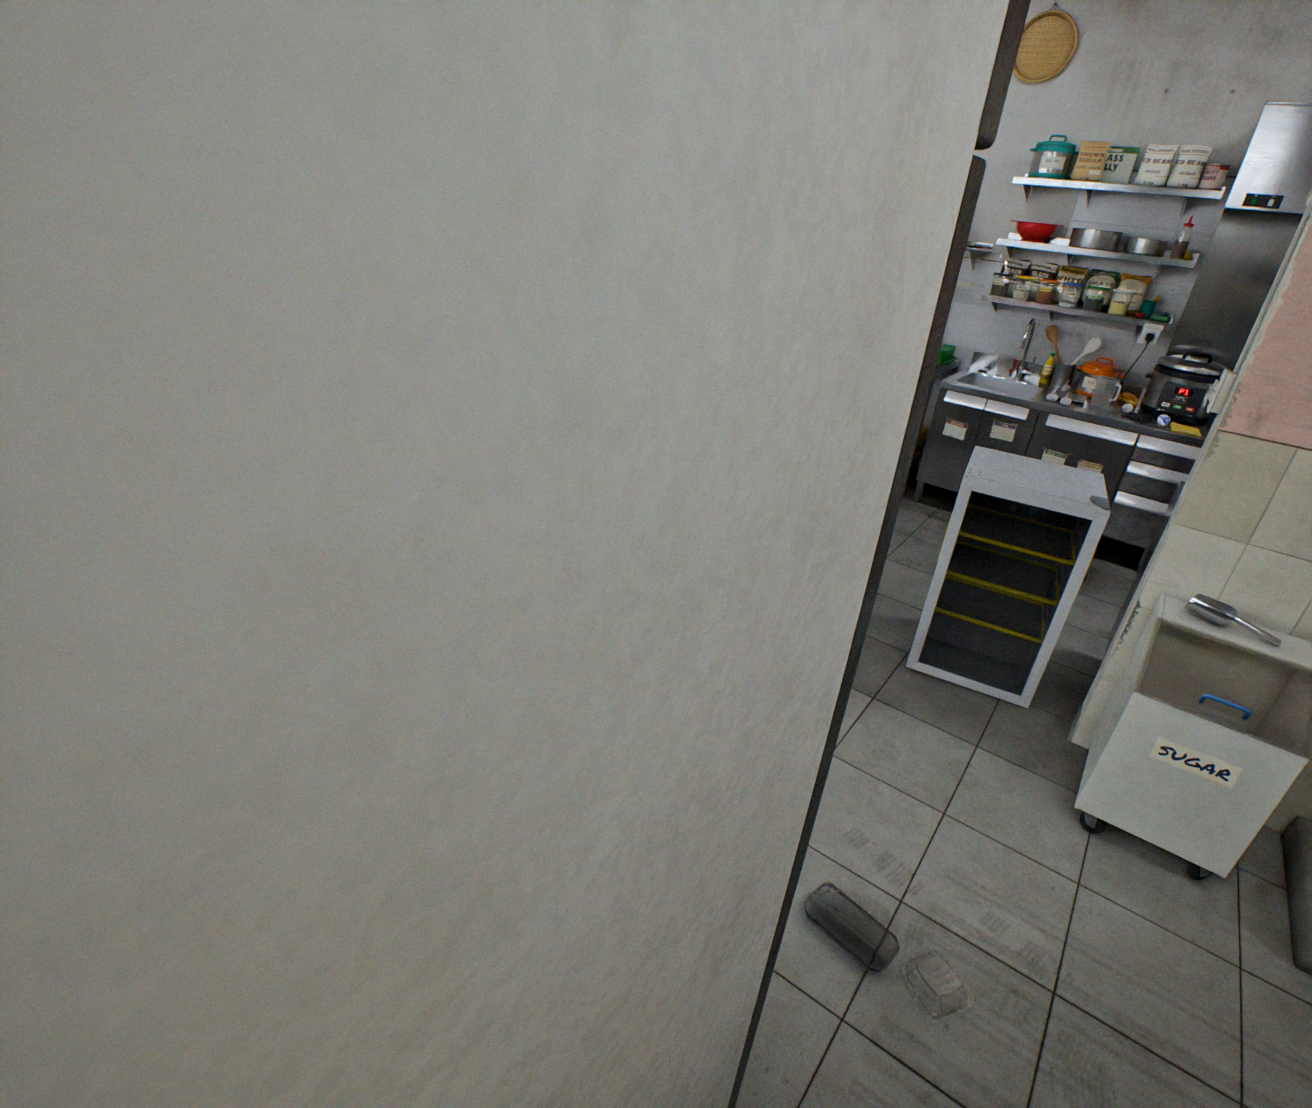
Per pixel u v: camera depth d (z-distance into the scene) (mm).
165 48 99
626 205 187
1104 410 3812
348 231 129
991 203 4258
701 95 196
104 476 111
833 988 1644
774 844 593
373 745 179
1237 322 3721
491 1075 302
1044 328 4307
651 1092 550
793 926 1782
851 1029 1562
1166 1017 1633
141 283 106
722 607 330
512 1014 298
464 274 153
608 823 310
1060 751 2462
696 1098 719
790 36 220
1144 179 3586
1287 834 2131
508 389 175
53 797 120
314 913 182
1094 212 3959
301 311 127
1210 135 3553
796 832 650
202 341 116
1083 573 2368
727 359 257
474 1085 292
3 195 90
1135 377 4099
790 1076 1465
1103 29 3671
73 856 127
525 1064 328
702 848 433
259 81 110
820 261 290
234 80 107
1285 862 2065
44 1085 136
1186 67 3523
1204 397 3598
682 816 384
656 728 316
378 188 131
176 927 149
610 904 344
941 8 303
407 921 215
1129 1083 1497
